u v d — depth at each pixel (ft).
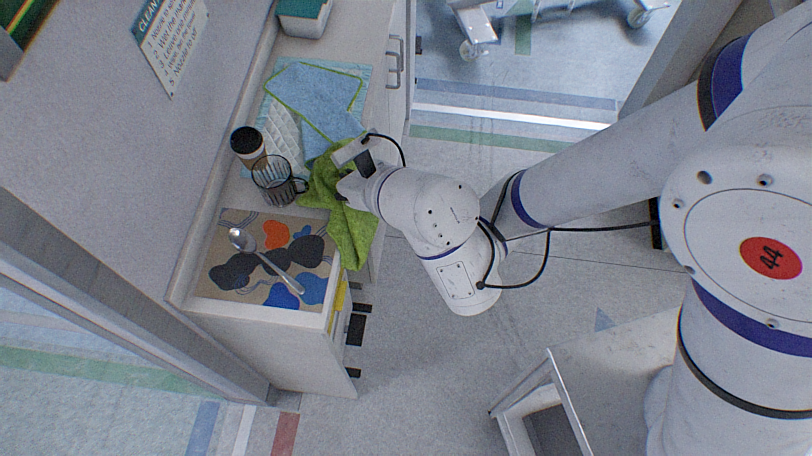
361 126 3.855
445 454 5.554
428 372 5.953
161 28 2.704
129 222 2.658
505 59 8.211
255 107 3.966
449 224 2.317
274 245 3.426
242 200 3.587
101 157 2.376
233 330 3.553
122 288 2.655
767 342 1.086
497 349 6.083
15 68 1.519
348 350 6.060
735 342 1.160
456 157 7.333
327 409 5.754
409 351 6.062
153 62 2.672
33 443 5.551
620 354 3.276
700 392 1.422
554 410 4.987
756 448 1.430
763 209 0.822
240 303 3.244
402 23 5.563
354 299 6.349
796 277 0.861
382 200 2.572
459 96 7.849
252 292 3.273
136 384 5.852
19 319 6.177
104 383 5.854
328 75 4.106
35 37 1.578
